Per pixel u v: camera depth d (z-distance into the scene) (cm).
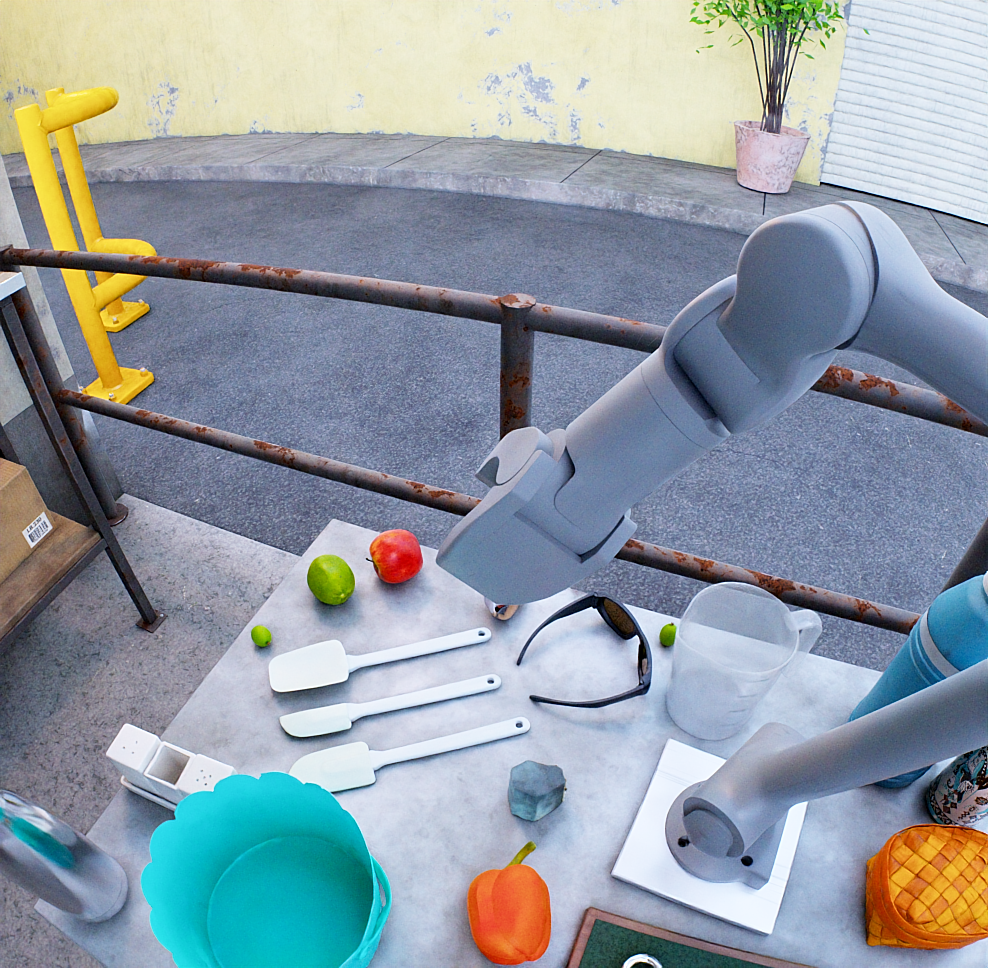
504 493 40.2
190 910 48.9
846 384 73.1
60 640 141.9
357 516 174.9
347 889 54.4
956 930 41.3
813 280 25.7
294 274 96.1
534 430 42.9
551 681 72.2
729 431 35.0
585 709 69.4
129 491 183.8
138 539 168.3
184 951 42.7
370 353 240.9
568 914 52.8
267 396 220.4
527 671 73.3
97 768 117.7
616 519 40.7
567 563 42.6
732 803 46.1
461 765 64.6
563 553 42.1
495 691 71.4
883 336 25.8
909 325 24.6
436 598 81.5
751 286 28.6
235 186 442.9
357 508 177.2
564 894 54.2
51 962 87.0
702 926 51.0
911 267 25.2
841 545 163.5
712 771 61.8
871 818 57.2
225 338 254.7
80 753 119.9
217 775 55.7
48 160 167.3
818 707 67.8
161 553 164.3
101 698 130.5
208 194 431.5
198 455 196.2
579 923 52.1
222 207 401.6
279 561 162.4
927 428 204.6
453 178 396.2
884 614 92.3
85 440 157.5
